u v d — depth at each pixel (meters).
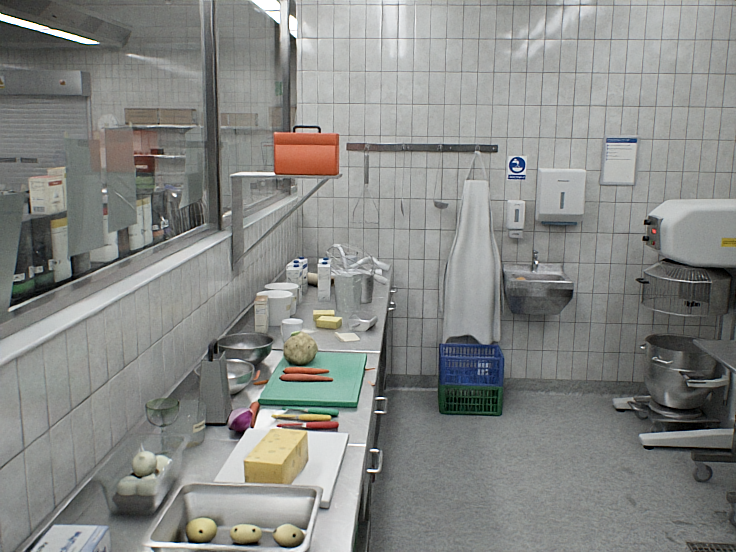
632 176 4.773
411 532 3.305
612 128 4.731
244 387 2.470
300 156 3.082
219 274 2.949
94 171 1.979
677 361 4.241
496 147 4.789
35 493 1.515
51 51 11.426
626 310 4.950
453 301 4.900
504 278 4.854
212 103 3.062
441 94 4.757
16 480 1.440
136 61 11.374
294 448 1.808
